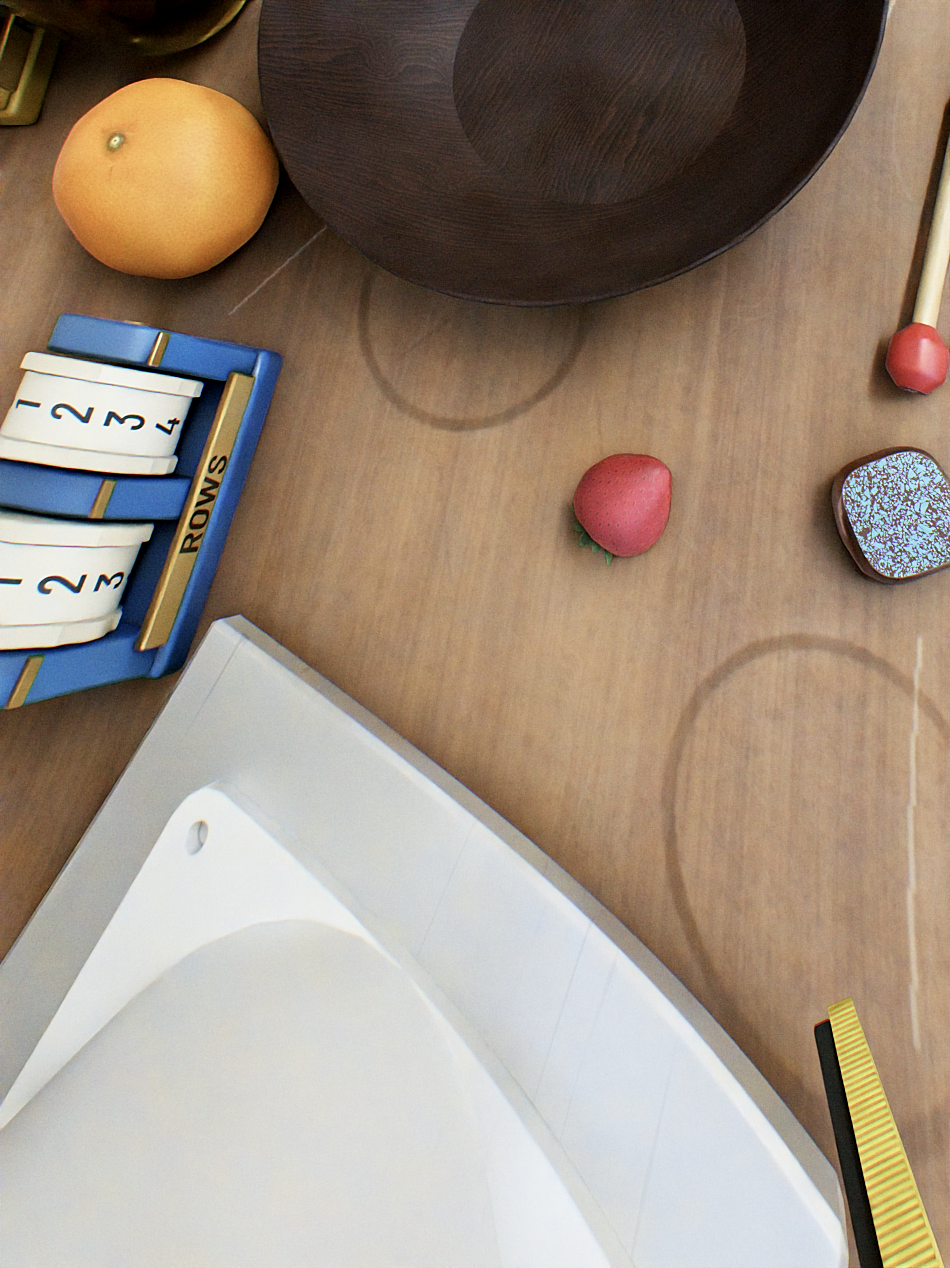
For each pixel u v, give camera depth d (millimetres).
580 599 252
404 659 256
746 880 226
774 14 289
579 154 295
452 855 228
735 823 229
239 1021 198
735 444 258
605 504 236
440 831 230
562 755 241
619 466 240
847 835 225
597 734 241
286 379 290
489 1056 215
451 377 280
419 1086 203
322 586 267
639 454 243
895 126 280
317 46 288
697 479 257
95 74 346
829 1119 214
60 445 238
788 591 243
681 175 285
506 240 271
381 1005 209
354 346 290
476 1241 201
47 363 243
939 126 278
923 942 218
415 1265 188
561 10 315
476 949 222
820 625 239
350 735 240
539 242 271
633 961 217
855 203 274
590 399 270
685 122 292
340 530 271
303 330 295
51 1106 194
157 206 267
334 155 273
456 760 245
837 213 274
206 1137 179
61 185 272
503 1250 206
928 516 227
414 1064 205
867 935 219
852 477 233
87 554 237
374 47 302
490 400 275
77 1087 194
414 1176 194
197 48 341
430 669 254
